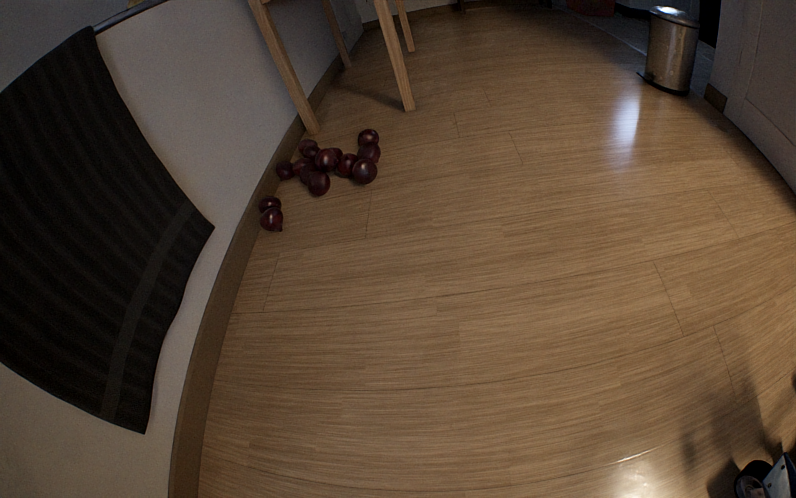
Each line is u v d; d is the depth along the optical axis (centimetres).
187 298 60.4
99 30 29.3
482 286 64.2
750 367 34.2
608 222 66.5
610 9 186.8
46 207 24.2
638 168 75.1
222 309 70.8
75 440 20.3
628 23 176.5
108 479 23.0
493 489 38.9
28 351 16.3
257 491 43.0
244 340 67.6
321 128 130.0
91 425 25.4
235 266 79.2
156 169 51.7
